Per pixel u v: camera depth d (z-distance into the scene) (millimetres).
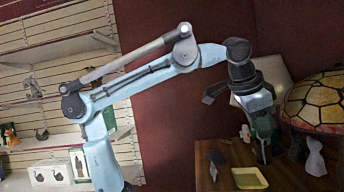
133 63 1199
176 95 1168
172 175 1240
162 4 1116
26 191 1139
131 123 1243
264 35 943
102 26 1207
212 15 1067
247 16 1031
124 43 1195
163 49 1149
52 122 1372
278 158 543
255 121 324
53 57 1246
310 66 618
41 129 1400
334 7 484
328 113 246
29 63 1305
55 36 1279
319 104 258
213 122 1141
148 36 1158
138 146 1254
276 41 826
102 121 344
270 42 887
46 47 996
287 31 725
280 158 541
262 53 1004
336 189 379
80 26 1232
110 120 1080
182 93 1158
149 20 1144
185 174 1220
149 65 279
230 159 587
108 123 1051
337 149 552
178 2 1096
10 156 1495
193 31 1099
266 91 281
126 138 1265
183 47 259
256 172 476
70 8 1231
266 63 498
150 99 1206
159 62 288
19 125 1437
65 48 1077
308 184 408
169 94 1176
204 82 1123
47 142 1142
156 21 1136
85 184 1102
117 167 342
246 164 539
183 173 1222
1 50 1385
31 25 1307
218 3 1053
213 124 1143
